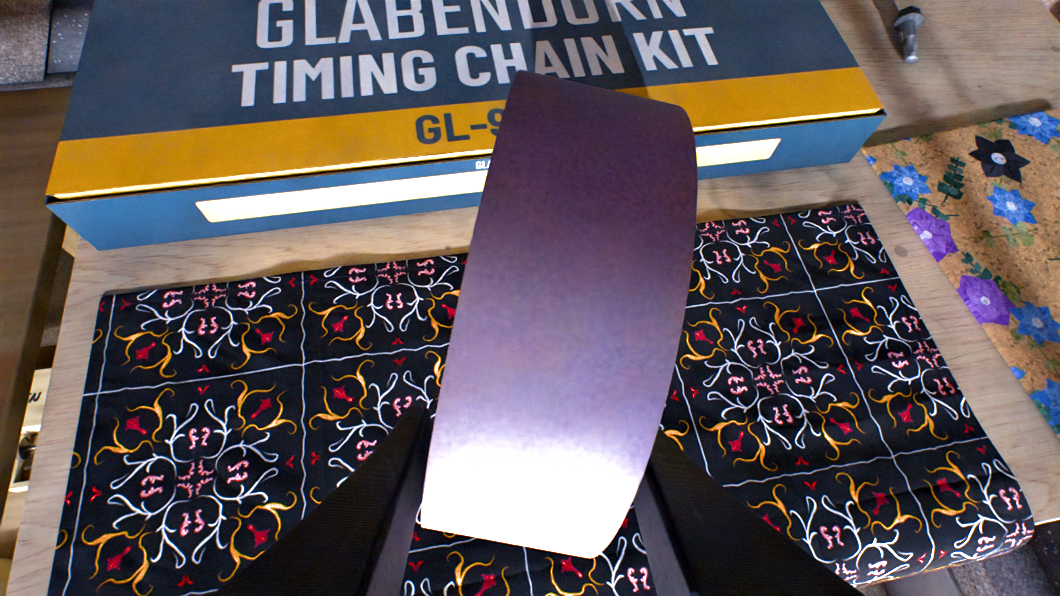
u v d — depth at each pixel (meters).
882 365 0.404
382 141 0.397
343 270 0.411
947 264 0.443
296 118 0.402
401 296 0.406
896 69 0.550
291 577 0.077
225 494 0.339
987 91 0.543
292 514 0.335
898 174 0.483
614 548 0.335
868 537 0.346
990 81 0.550
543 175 0.098
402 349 0.387
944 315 0.427
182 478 0.342
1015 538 0.361
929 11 0.595
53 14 1.083
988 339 0.420
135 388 0.365
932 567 0.364
